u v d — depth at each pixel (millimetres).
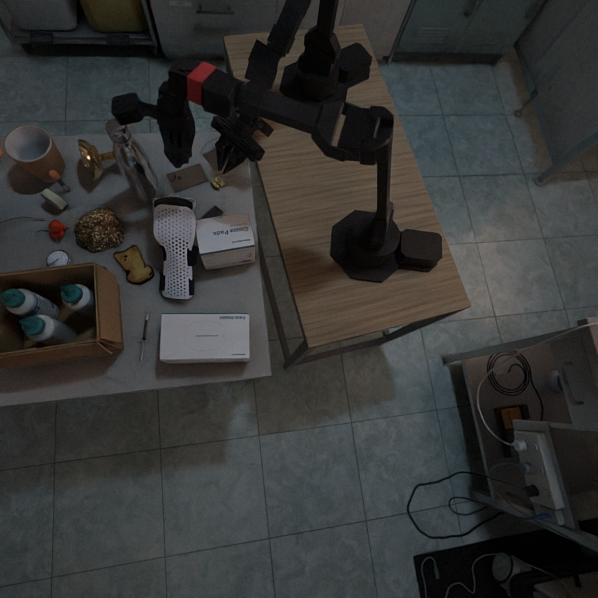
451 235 1945
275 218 1026
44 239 915
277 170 1065
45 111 1831
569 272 1982
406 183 1109
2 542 1369
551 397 1609
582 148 1810
